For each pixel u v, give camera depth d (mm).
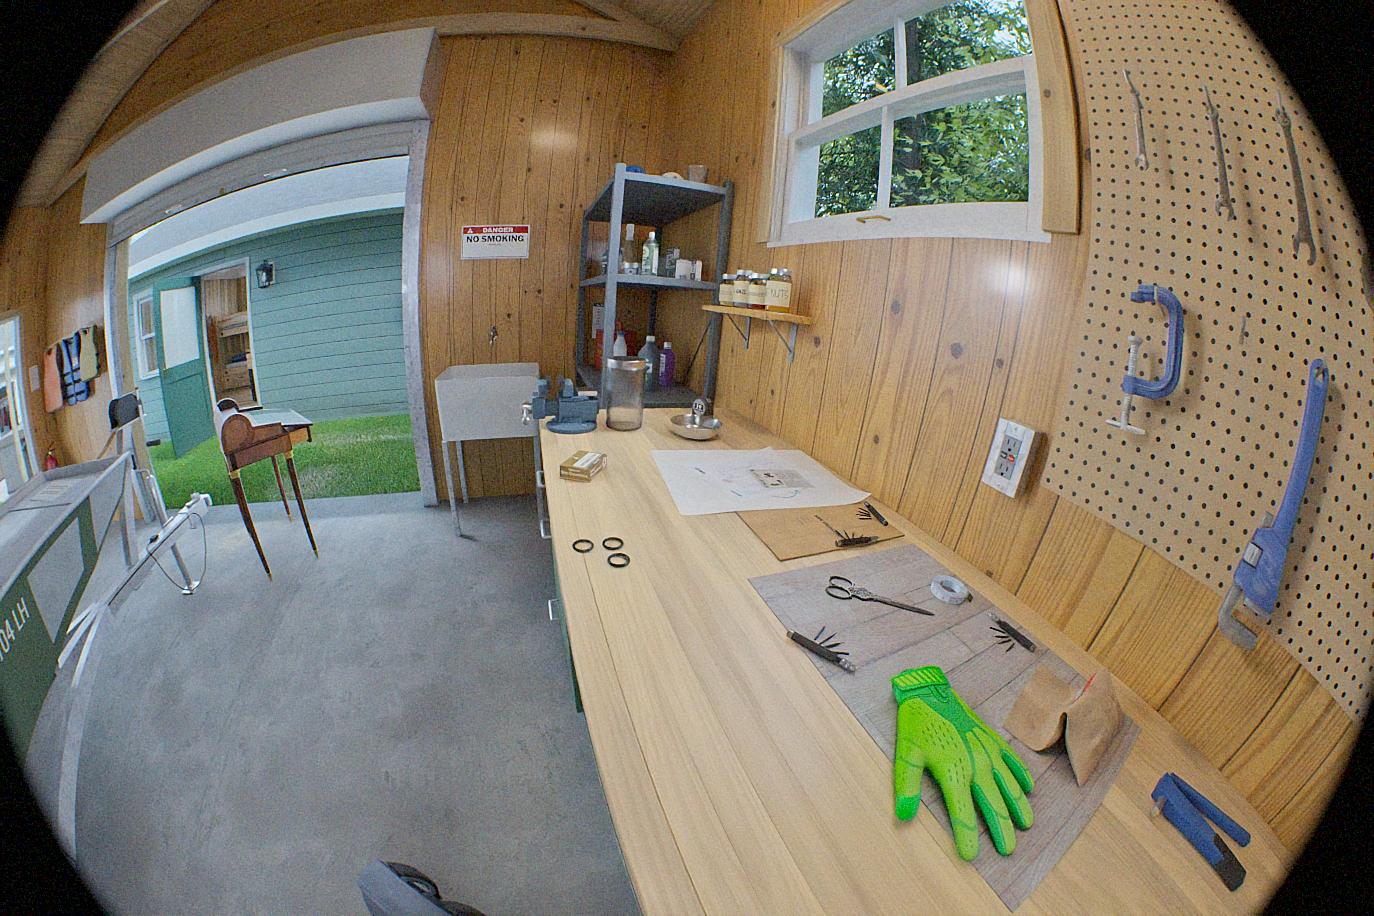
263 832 536
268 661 1107
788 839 265
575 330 2435
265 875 420
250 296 2905
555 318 2364
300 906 404
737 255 1430
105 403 1100
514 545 2176
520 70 1628
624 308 2480
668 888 224
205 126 711
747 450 1139
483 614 1664
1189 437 280
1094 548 443
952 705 354
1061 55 264
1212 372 235
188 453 2679
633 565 620
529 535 2284
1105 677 318
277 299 3086
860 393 941
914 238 716
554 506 764
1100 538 434
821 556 680
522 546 2177
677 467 986
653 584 582
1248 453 193
